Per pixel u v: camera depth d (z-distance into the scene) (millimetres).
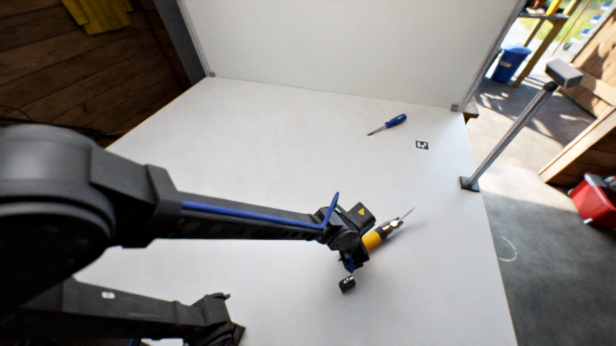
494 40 899
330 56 1157
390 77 1141
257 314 555
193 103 1247
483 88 3110
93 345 1242
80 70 1627
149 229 166
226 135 1045
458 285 590
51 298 178
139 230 163
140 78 2042
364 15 982
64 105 1585
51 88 1503
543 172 1984
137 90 2039
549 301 1344
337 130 1054
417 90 1147
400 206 761
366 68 1145
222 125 1100
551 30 2594
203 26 1251
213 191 821
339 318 545
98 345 1242
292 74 1299
